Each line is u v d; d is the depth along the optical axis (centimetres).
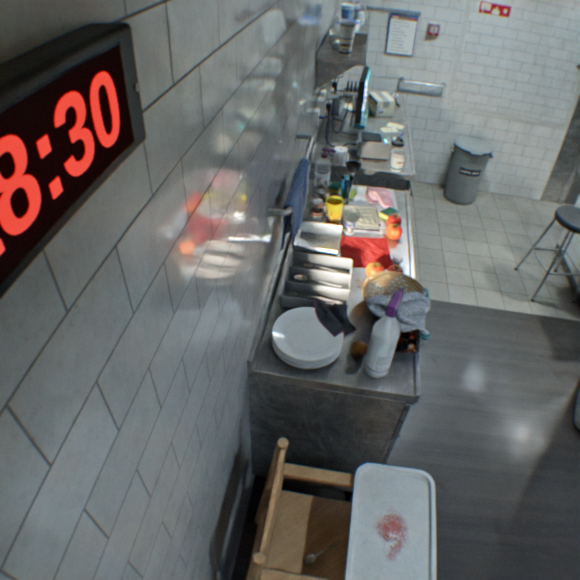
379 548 119.3
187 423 85.2
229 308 108.1
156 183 56.1
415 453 221.2
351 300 171.7
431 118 385.0
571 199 405.3
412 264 187.8
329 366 148.3
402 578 112.9
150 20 46.3
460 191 389.9
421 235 361.2
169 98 55.5
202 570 116.0
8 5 25.9
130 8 41.6
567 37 313.2
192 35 59.0
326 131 273.9
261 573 114.8
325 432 163.5
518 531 189.6
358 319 164.4
